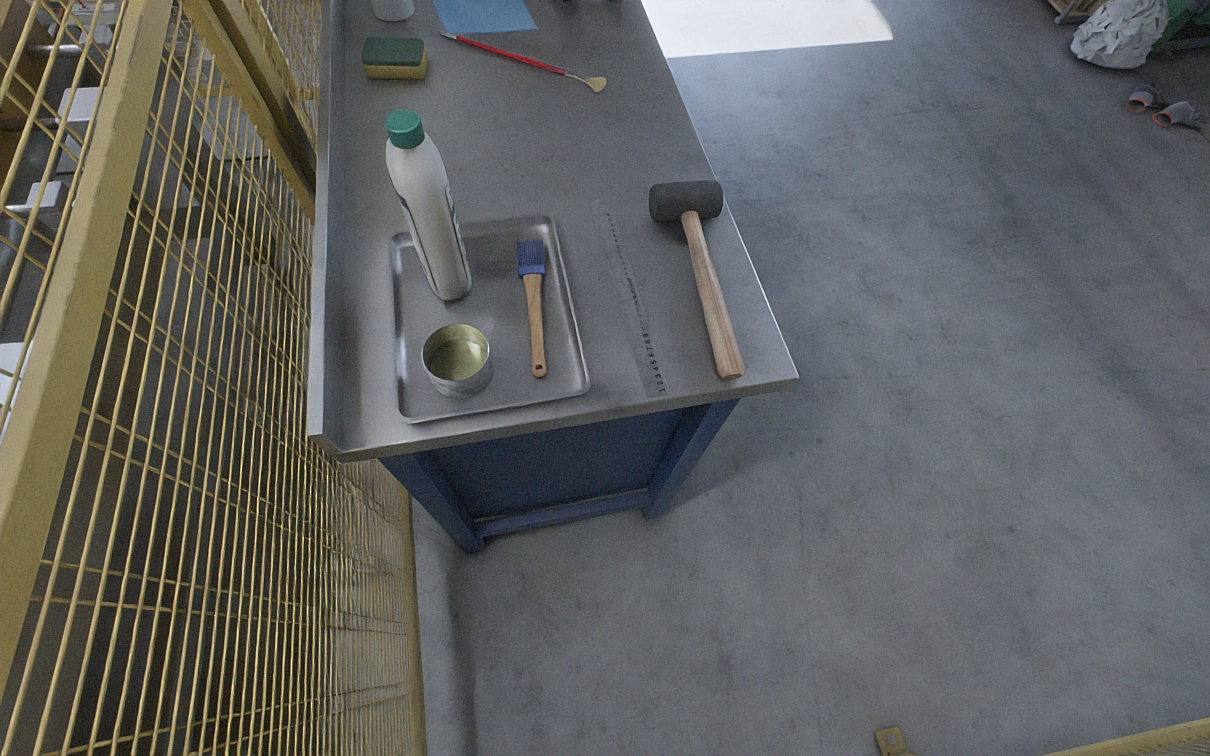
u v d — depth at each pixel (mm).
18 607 310
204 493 516
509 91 901
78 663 730
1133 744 1105
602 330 697
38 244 1497
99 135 447
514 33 974
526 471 1040
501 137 850
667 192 740
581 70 935
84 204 414
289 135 835
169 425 482
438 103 879
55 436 349
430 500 929
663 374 671
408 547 1208
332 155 751
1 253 840
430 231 583
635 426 938
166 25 557
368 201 778
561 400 650
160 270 1024
